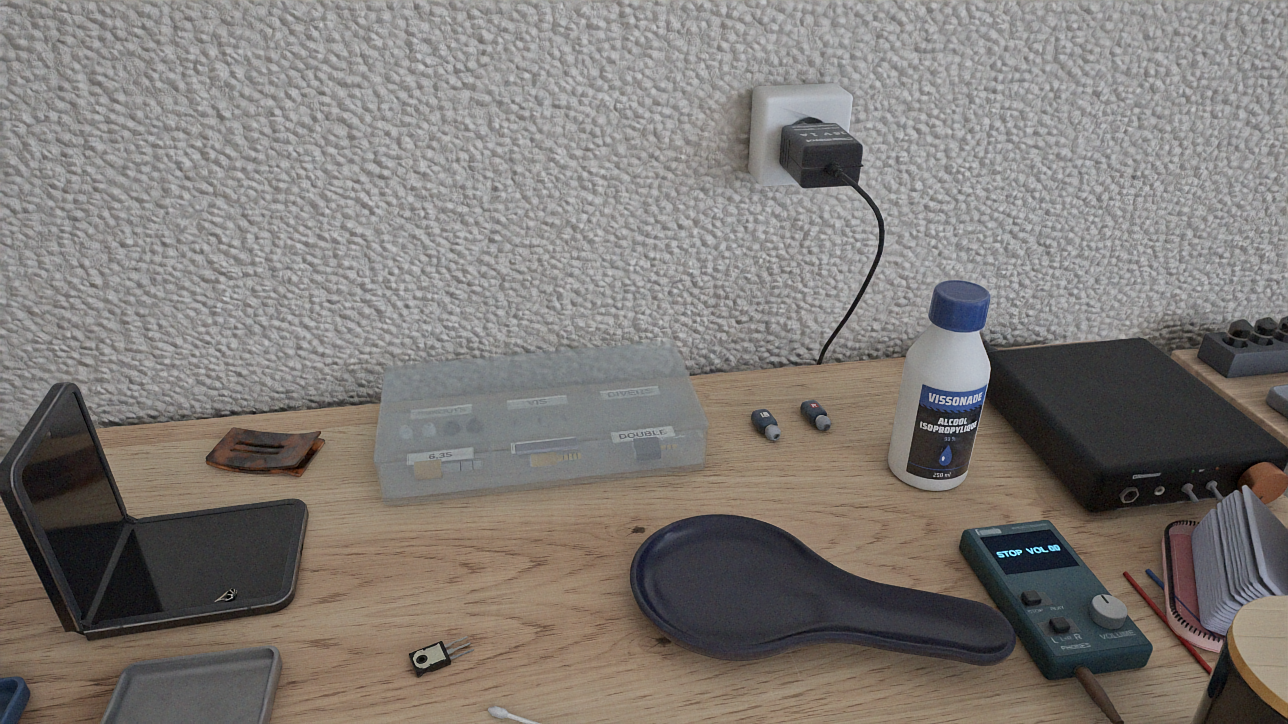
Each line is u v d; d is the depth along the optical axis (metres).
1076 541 0.607
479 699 0.498
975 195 0.779
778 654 0.507
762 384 0.777
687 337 0.805
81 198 0.659
